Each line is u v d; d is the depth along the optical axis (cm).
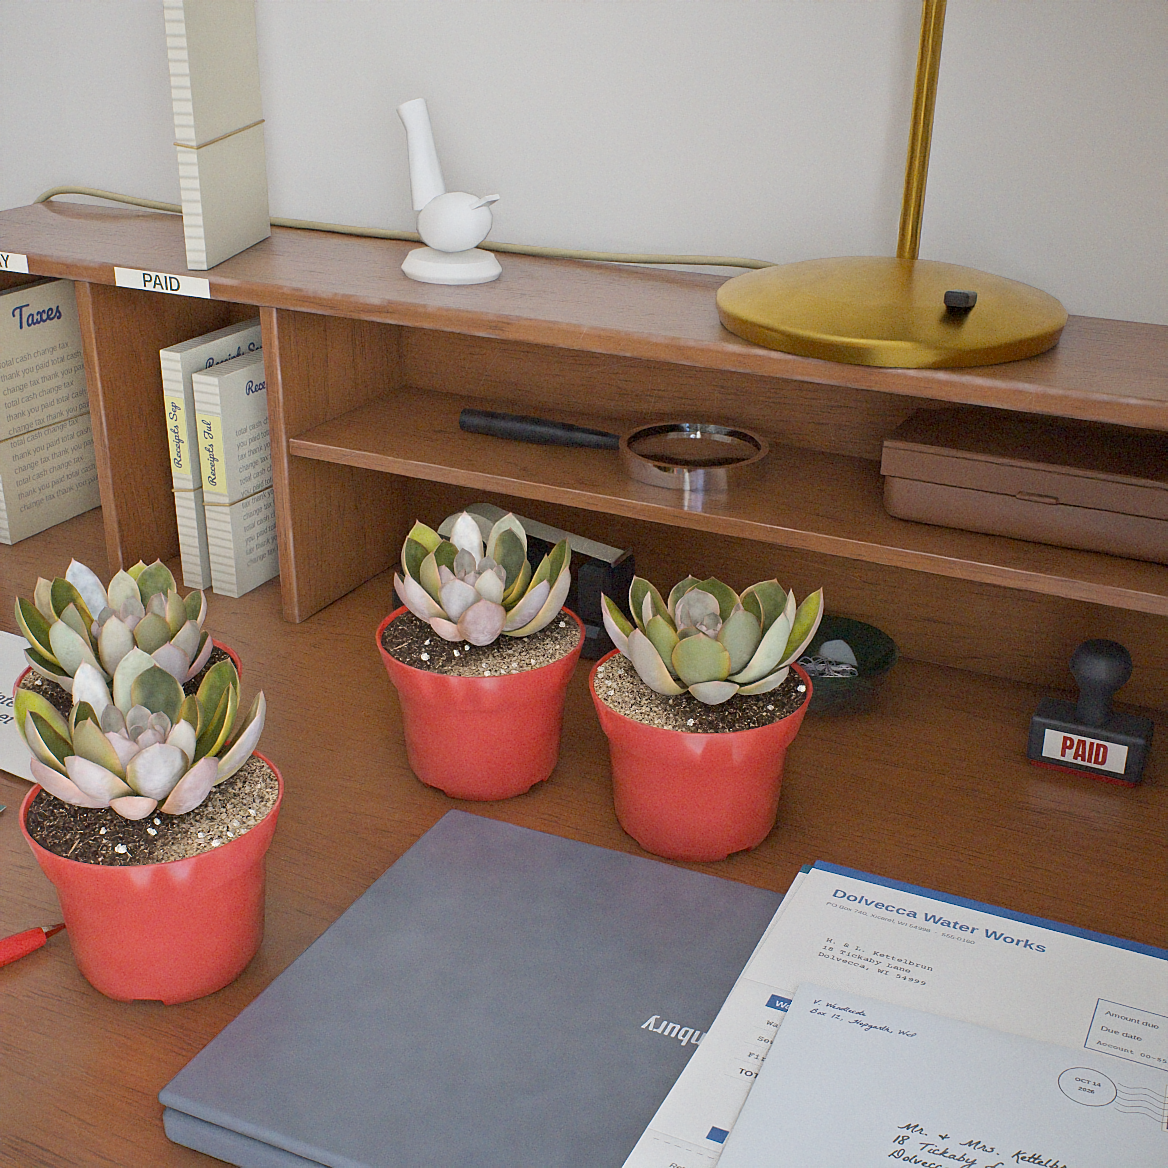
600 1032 59.8
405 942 64.9
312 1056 58.5
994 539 79.7
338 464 99.1
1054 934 65.3
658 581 100.7
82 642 69.6
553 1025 60.1
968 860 74.8
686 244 94.8
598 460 90.6
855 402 90.3
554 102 95.5
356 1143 54.4
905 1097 56.1
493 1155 53.9
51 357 110.4
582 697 89.8
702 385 94.3
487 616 74.2
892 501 81.6
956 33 83.6
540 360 98.8
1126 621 87.6
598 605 93.2
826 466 89.8
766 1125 54.8
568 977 62.8
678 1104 56.0
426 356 102.6
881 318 75.0
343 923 66.0
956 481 79.5
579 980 62.6
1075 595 75.3
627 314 83.3
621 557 93.3
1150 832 77.1
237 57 94.4
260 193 99.6
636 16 91.2
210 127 91.3
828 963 63.4
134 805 61.2
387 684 91.1
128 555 104.2
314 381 95.2
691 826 73.2
